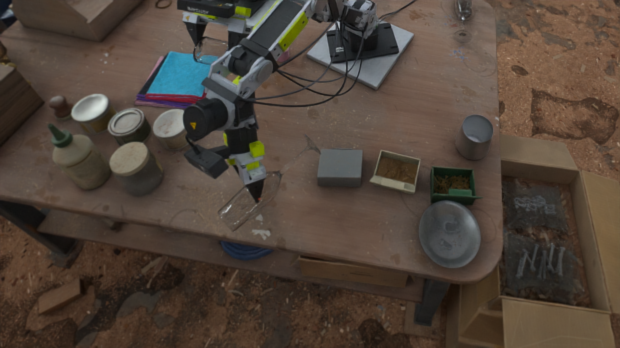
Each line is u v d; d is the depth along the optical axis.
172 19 1.353
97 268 1.466
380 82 1.216
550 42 2.470
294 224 0.929
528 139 1.281
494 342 1.170
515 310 0.913
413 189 0.921
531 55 2.381
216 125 0.758
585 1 2.778
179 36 1.302
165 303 1.417
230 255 1.323
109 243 1.328
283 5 0.880
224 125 0.786
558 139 1.995
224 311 1.414
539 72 2.293
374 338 1.391
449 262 0.880
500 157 1.088
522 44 2.440
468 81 1.259
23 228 1.330
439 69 1.285
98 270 1.464
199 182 0.980
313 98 1.173
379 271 1.213
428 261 0.895
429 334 1.402
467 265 0.895
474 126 1.093
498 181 1.037
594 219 1.067
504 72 2.273
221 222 0.921
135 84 1.163
